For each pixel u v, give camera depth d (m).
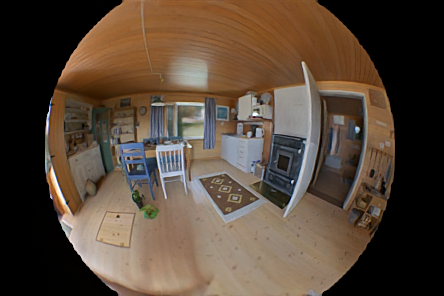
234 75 1.696
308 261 0.290
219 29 0.549
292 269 0.299
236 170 2.710
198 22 0.427
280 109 2.028
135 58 0.702
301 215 0.982
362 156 0.454
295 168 1.471
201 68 1.433
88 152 0.894
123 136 2.136
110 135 1.727
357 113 0.851
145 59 0.826
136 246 0.485
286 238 0.709
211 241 0.804
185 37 0.630
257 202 1.443
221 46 0.853
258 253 0.617
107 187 1.183
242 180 2.181
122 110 1.955
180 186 1.843
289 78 1.356
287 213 1.018
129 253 0.354
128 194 1.262
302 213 1.012
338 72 0.447
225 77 1.813
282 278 0.247
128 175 1.125
